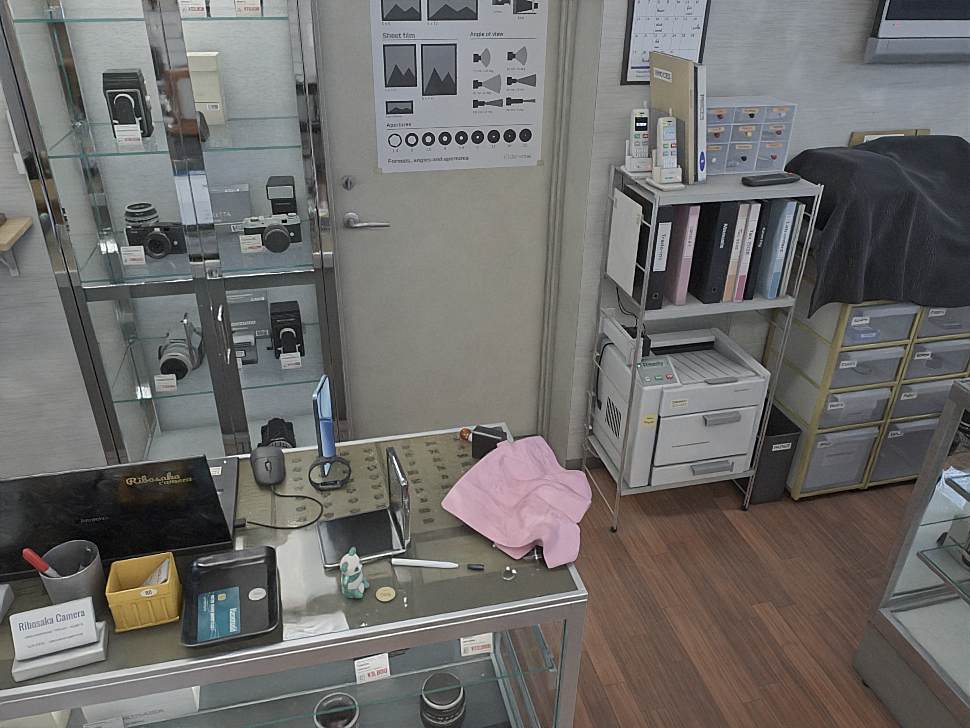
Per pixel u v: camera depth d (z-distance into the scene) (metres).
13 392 2.147
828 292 2.224
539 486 1.179
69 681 0.908
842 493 2.696
